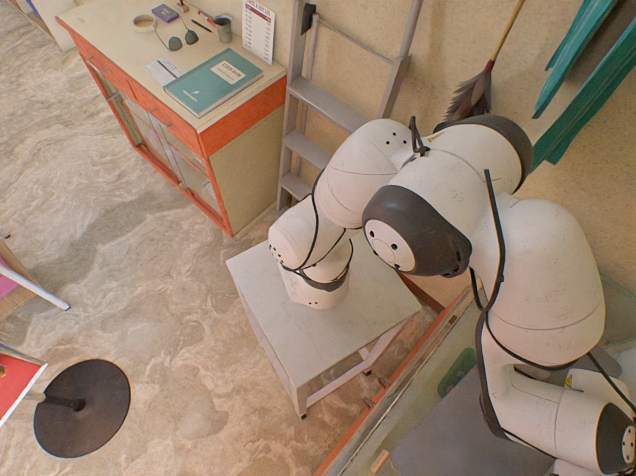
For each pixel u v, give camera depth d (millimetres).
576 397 529
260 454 1660
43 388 1756
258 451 1665
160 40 1571
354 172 474
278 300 1008
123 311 1934
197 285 2013
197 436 1684
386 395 1281
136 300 1964
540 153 850
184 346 1864
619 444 486
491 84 949
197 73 1450
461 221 375
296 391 960
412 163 416
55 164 2350
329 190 546
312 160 1498
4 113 2530
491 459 840
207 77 1442
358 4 1100
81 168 2343
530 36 847
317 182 619
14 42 2861
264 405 1752
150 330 1894
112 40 1560
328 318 990
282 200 1898
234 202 1852
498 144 407
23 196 2234
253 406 1749
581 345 393
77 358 1821
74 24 1598
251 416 1729
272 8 1357
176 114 1379
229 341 1883
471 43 947
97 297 1964
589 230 1059
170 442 1670
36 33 2919
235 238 2151
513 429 560
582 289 364
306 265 701
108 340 1865
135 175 2332
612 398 545
